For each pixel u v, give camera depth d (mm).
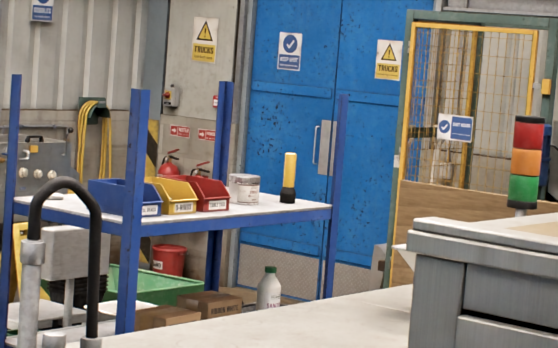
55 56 9869
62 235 4214
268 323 2121
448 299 1407
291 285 9743
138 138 3462
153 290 6679
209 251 4489
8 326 4287
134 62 10493
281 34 9733
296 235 9704
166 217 3637
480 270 1387
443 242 1395
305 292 9667
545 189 7280
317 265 9595
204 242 10135
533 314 1352
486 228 1384
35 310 1753
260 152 9884
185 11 10185
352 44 9357
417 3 9025
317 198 9580
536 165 2698
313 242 9613
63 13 9872
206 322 2093
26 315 1748
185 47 10195
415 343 1434
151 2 10387
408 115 7731
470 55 8293
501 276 1373
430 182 8104
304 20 9604
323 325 2138
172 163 10310
